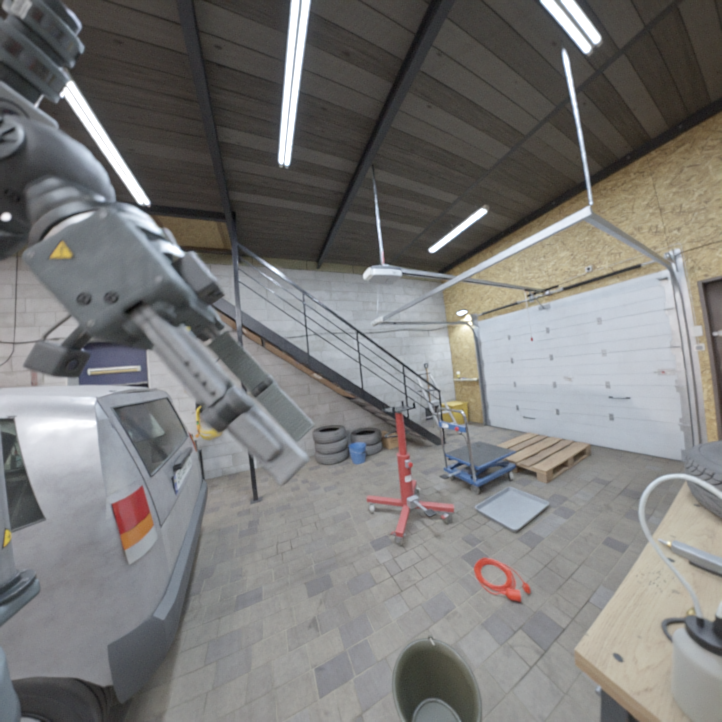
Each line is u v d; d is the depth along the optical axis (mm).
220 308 2592
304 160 2111
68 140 147
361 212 2969
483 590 1233
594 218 1174
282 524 2073
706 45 1323
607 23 1199
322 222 3094
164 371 3141
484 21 1212
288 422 239
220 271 3537
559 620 1008
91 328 123
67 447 734
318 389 4049
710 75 1507
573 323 3040
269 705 823
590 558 1311
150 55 1207
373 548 1677
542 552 1423
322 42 1273
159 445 1907
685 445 2135
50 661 563
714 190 1832
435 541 1675
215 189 2306
